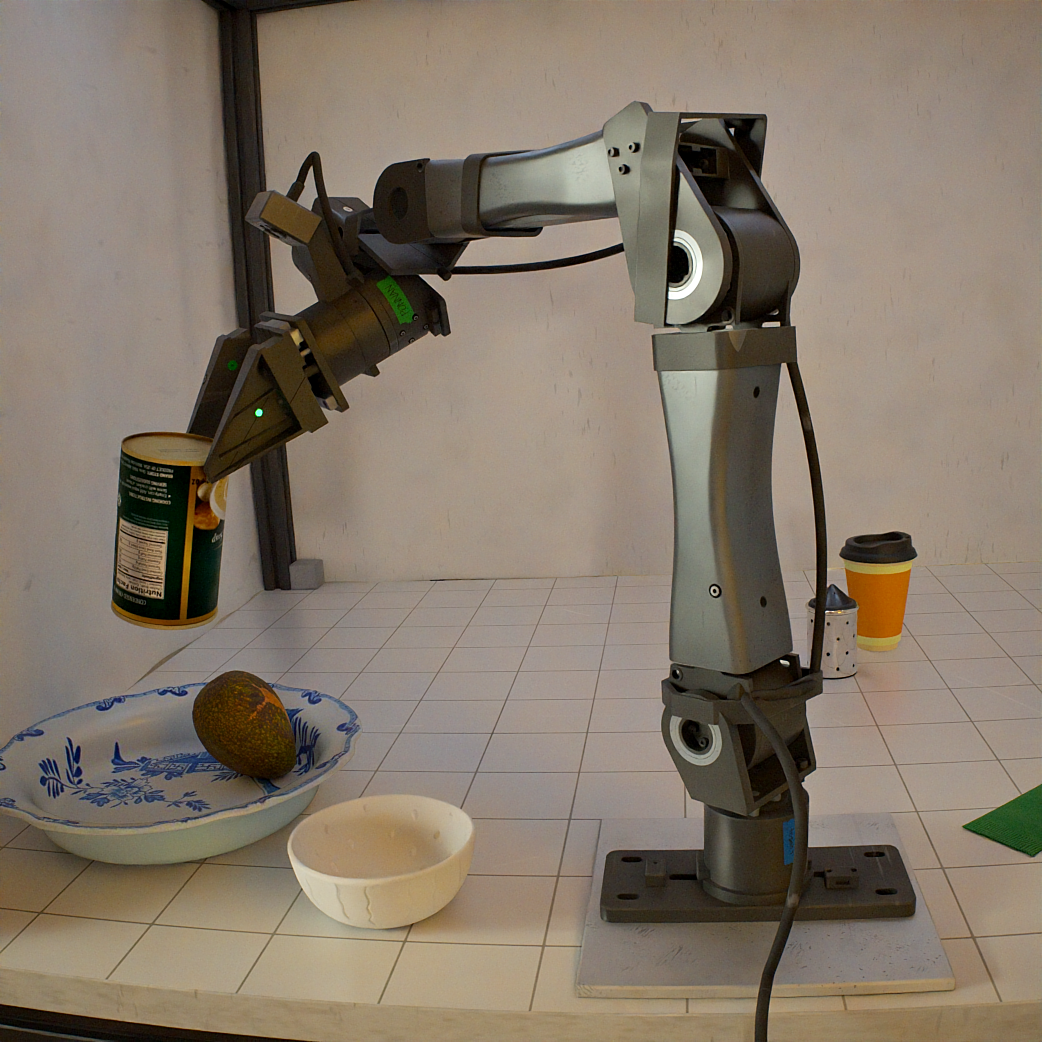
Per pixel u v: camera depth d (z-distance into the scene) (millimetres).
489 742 945
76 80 1043
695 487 604
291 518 1547
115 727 904
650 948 599
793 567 1471
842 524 1458
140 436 775
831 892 624
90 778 867
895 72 1339
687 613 623
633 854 692
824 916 611
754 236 575
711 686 622
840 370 1421
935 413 1412
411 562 1547
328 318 768
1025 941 576
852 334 1409
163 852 715
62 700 1012
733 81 1368
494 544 1525
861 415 1426
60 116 1014
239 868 735
